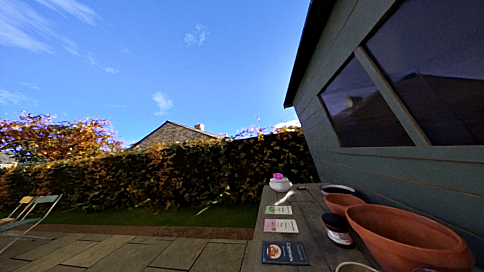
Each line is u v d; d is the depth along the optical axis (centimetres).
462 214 24.5
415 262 19.0
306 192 70.6
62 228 192.7
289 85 93.8
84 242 148.0
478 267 23.6
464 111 89.2
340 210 37.8
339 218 34.6
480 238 22.9
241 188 202.2
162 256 112.6
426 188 29.4
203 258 105.4
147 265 104.7
